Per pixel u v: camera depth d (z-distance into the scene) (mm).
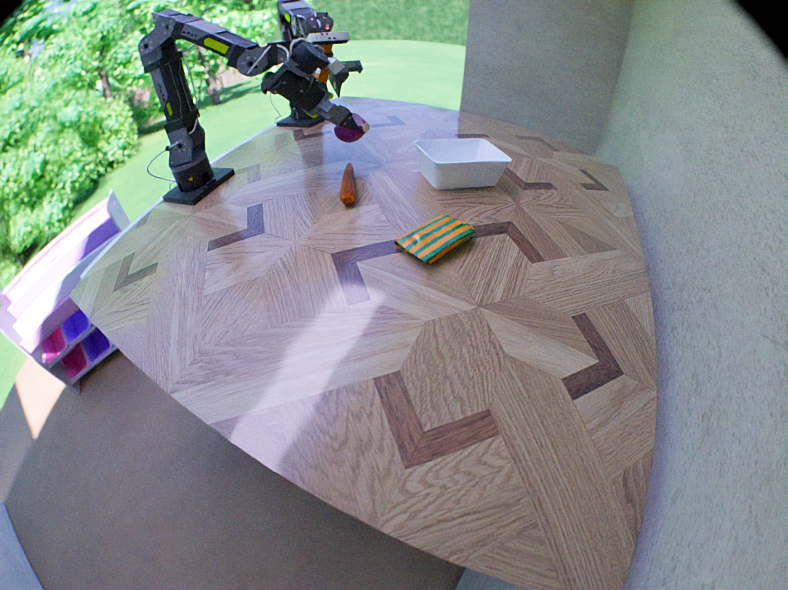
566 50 911
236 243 488
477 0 867
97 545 900
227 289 433
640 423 316
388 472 305
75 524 928
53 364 1080
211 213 546
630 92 709
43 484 996
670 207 446
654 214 530
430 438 322
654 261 508
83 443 1153
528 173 618
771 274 149
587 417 325
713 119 219
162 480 1101
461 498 289
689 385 306
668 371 374
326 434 325
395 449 317
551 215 527
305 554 988
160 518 1016
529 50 1025
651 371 353
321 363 368
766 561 65
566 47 894
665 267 453
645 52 468
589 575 234
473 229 451
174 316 411
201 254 480
